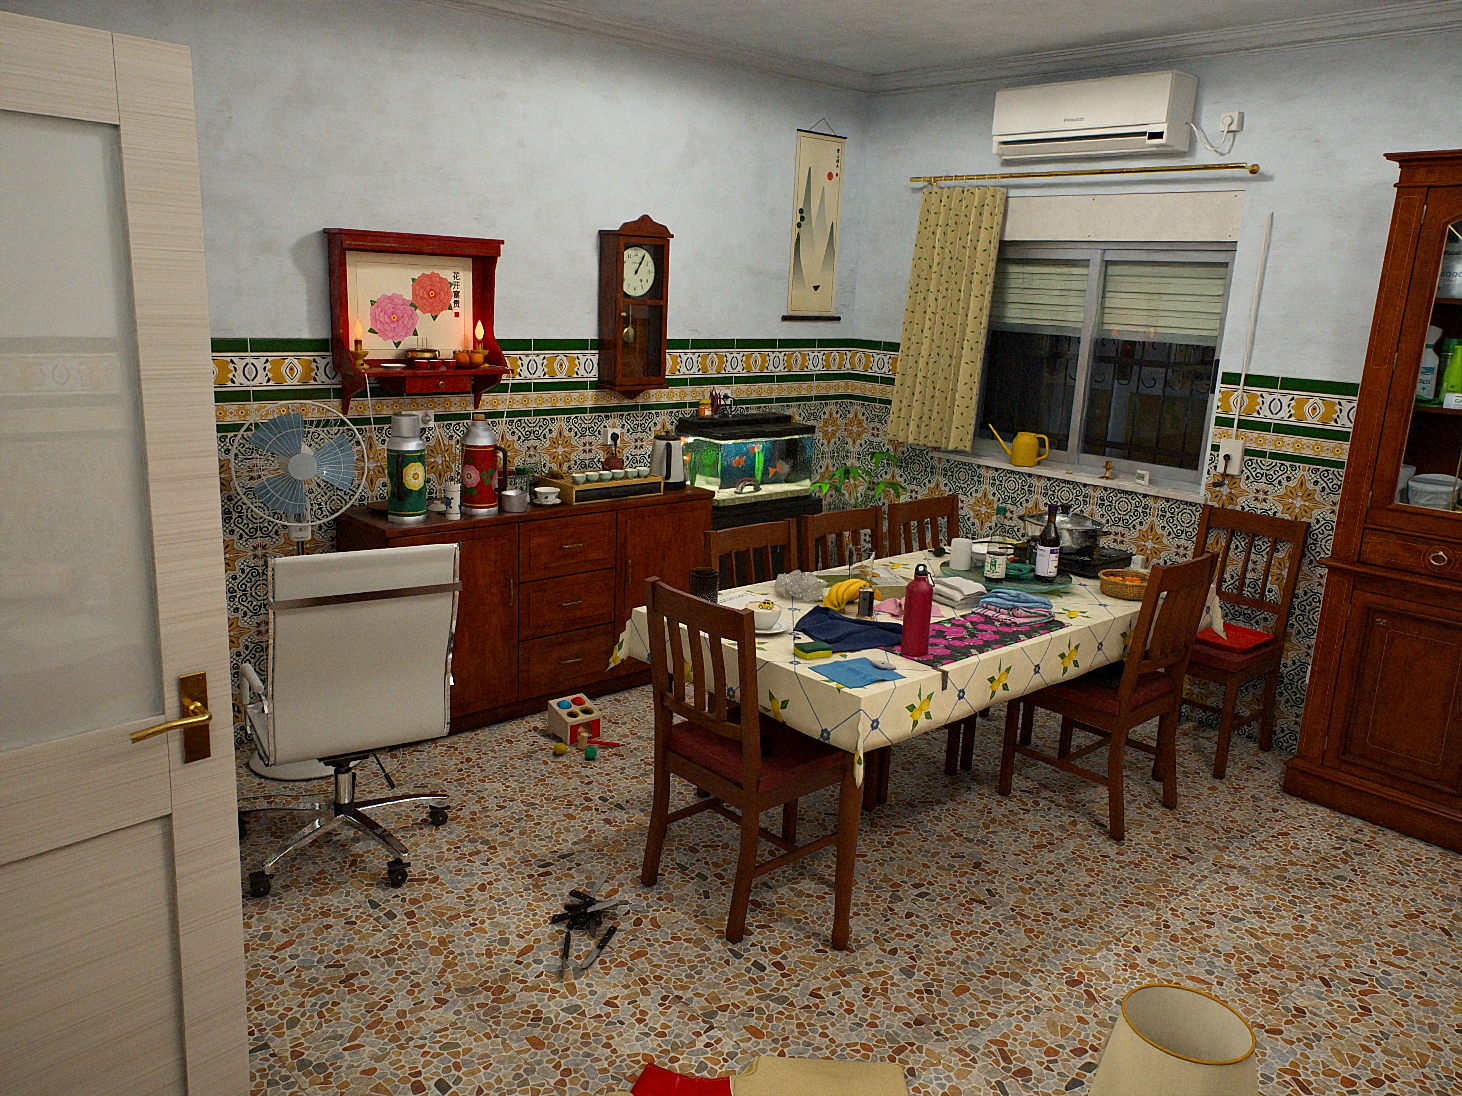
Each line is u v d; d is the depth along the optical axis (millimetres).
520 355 4647
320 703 3112
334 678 3104
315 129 3939
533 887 3308
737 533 3833
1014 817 3890
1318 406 4340
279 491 3794
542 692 4529
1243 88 4412
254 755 4035
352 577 2990
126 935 1875
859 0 4125
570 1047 2643
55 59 1562
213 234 3787
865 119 5731
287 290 3981
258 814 3488
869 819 3822
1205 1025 1447
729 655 3152
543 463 4827
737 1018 2772
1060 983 2978
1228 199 4511
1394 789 3938
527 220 4557
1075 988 2960
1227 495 4631
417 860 3429
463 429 4539
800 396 5803
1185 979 3026
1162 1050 1324
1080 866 3583
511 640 4378
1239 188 4464
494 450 4220
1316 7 3995
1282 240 4372
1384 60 4061
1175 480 4900
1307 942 3234
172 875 1912
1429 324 3701
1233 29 4318
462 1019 2724
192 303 1747
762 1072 2552
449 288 4361
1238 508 4605
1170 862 3640
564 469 4907
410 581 3077
